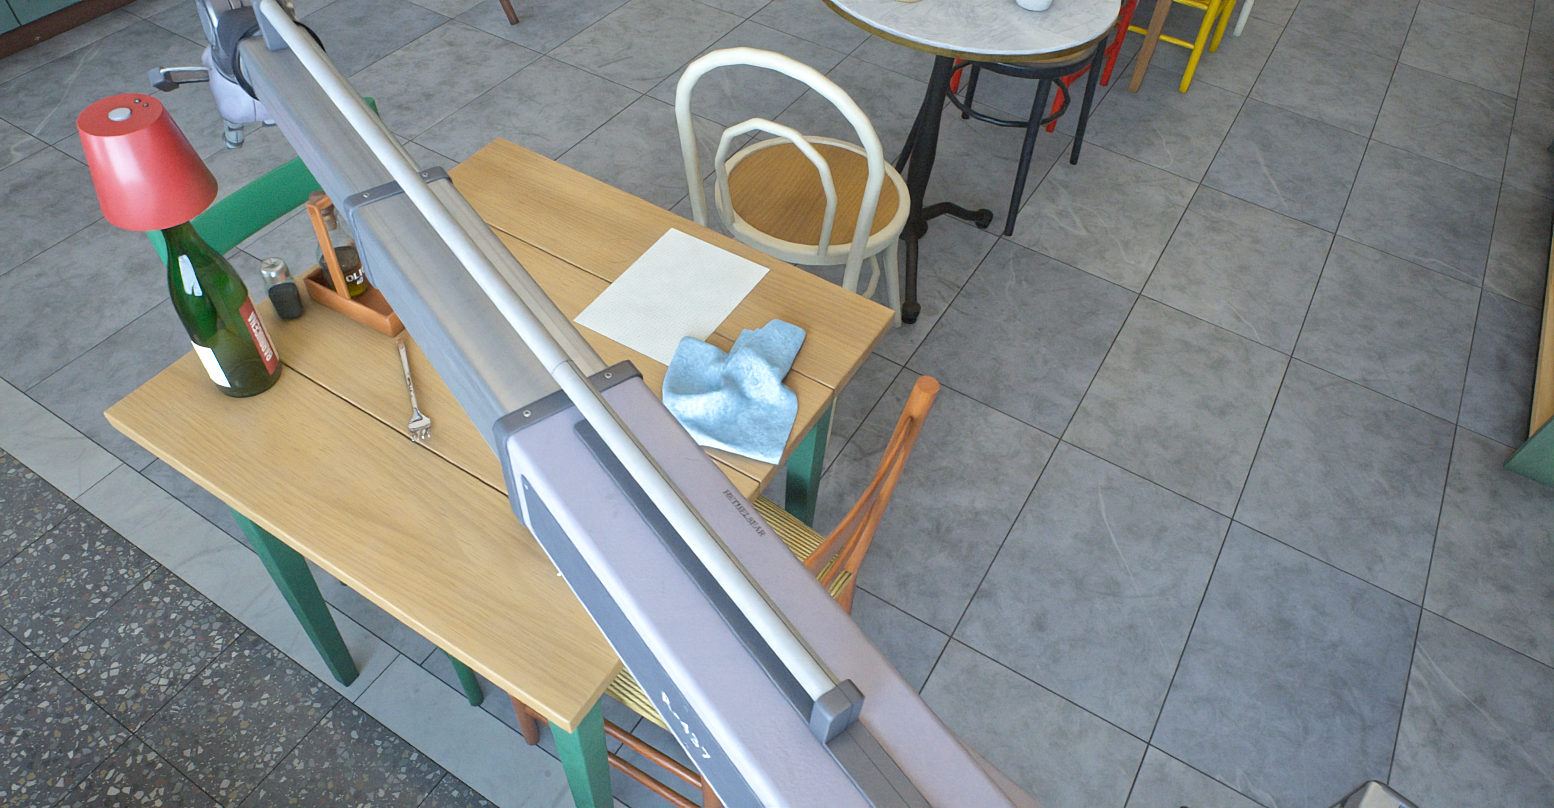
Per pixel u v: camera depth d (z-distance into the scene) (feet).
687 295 4.483
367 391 4.015
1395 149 10.209
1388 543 6.910
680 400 3.919
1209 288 8.582
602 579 1.719
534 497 1.868
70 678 5.731
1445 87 11.114
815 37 10.980
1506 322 8.526
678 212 8.837
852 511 3.466
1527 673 6.298
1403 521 7.044
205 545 6.363
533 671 3.272
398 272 2.193
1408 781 5.787
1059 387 7.708
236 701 5.703
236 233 4.467
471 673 5.490
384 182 2.429
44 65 9.835
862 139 5.295
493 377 1.998
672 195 8.990
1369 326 8.386
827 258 6.270
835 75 10.480
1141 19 11.715
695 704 1.572
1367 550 6.860
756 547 1.740
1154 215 9.215
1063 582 6.554
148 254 8.114
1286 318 8.388
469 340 2.061
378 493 3.695
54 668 5.766
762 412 4.049
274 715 5.663
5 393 7.080
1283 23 11.877
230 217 4.411
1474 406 7.836
